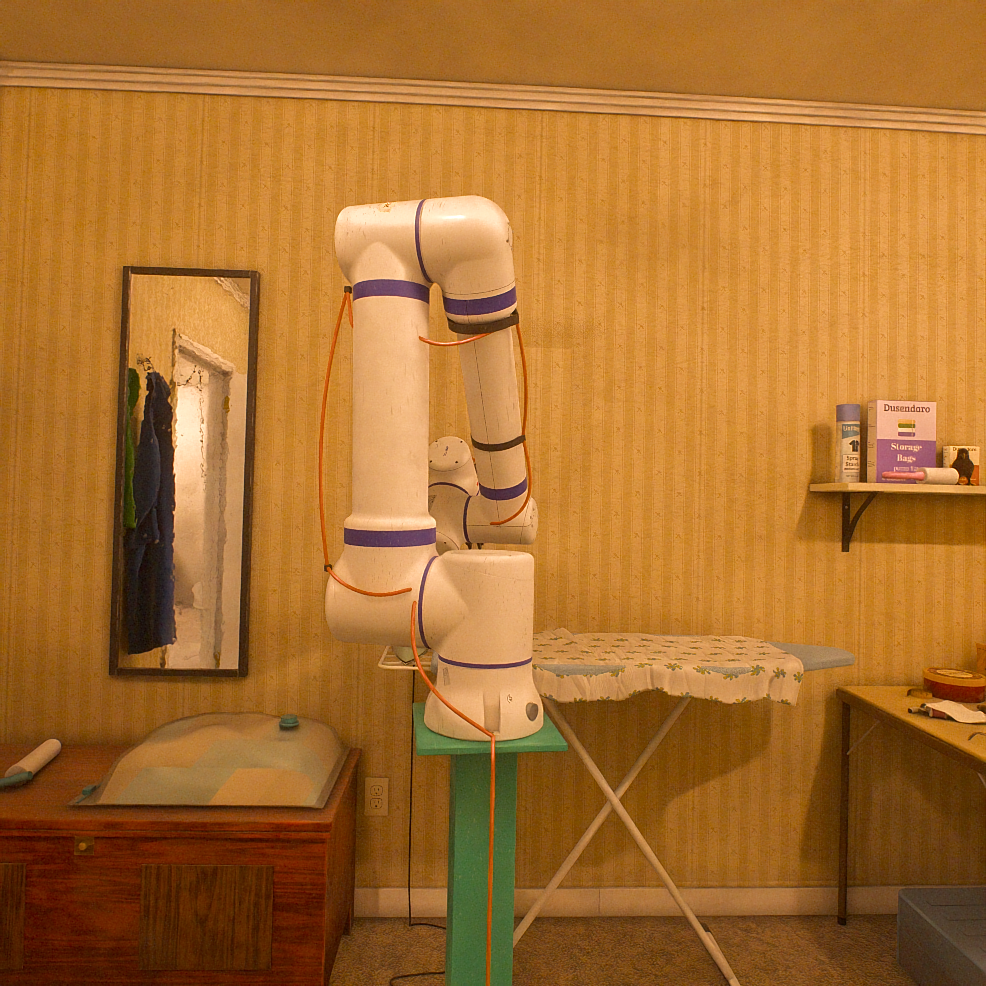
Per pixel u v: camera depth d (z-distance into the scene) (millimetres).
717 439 2134
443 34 1867
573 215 2127
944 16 1744
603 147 2135
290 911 1570
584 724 2099
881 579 2150
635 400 2125
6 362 2041
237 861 1567
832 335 2157
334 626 1144
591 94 2103
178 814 1578
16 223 2049
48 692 2029
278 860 1571
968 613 2161
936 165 2183
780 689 1655
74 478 2044
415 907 2054
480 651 1072
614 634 1919
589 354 2121
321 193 2093
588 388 2119
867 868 2131
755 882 2115
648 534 2119
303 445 2076
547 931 2002
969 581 2163
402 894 2053
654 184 2140
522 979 1796
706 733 2116
